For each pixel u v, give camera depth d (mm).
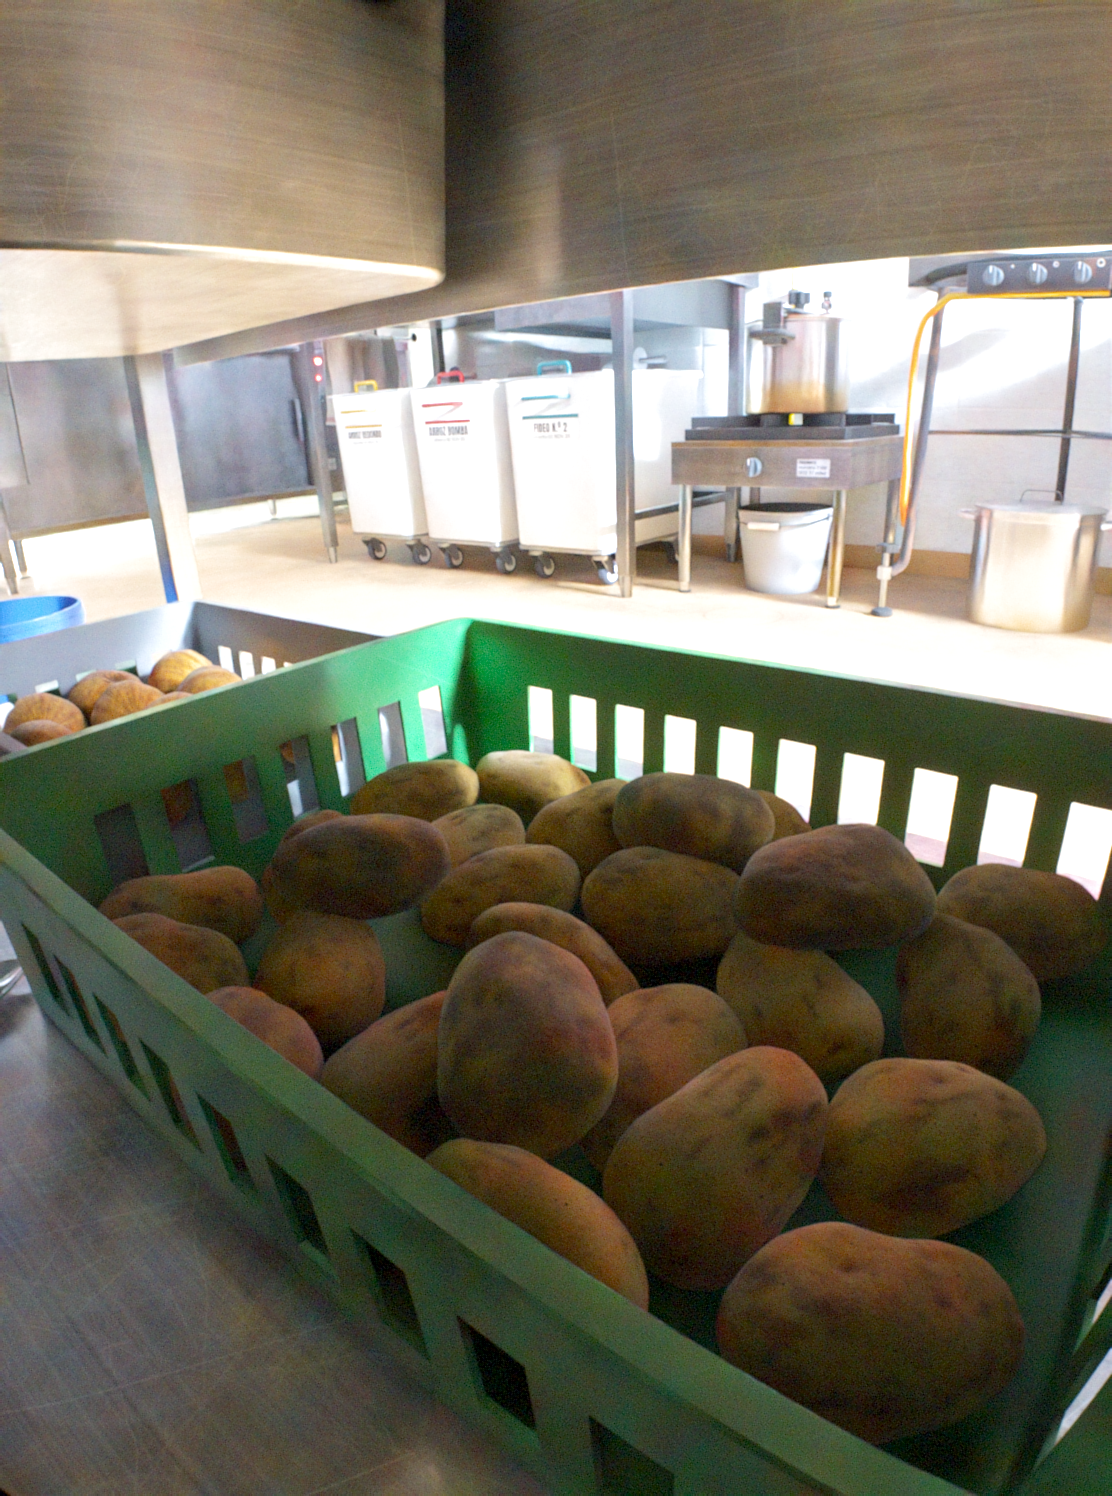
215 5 388
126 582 2823
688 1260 232
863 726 451
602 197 547
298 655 746
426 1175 162
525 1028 272
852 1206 254
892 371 2211
